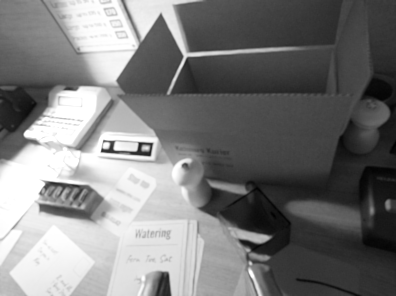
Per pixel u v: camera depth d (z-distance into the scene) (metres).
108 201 0.578
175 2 0.579
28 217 0.607
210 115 0.366
